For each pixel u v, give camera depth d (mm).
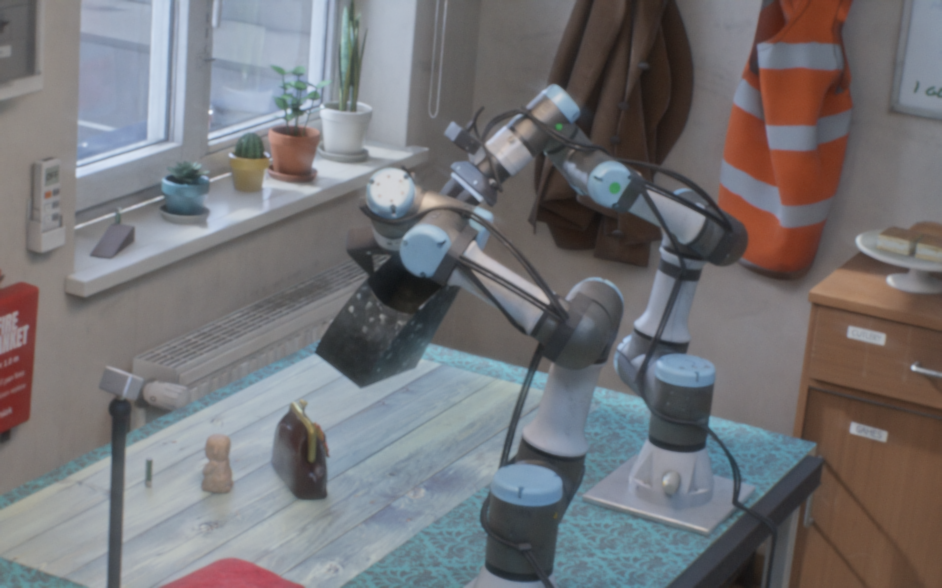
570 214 4666
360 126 4381
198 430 3239
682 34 4539
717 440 3045
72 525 2871
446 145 4762
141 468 3079
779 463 3314
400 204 2648
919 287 4190
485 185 2967
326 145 4409
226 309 4023
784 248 4425
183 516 2930
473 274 2537
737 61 4526
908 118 4384
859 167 4458
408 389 3490
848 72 4318
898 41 4354
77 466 3068
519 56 4761
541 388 3551
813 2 4290
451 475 3153
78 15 3395
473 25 4757
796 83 4311
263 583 2679
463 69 4758
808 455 3366
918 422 4116
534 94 4767
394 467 3164
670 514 3056
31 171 3369
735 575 4639
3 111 3271
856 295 4130
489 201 2967
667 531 3023
